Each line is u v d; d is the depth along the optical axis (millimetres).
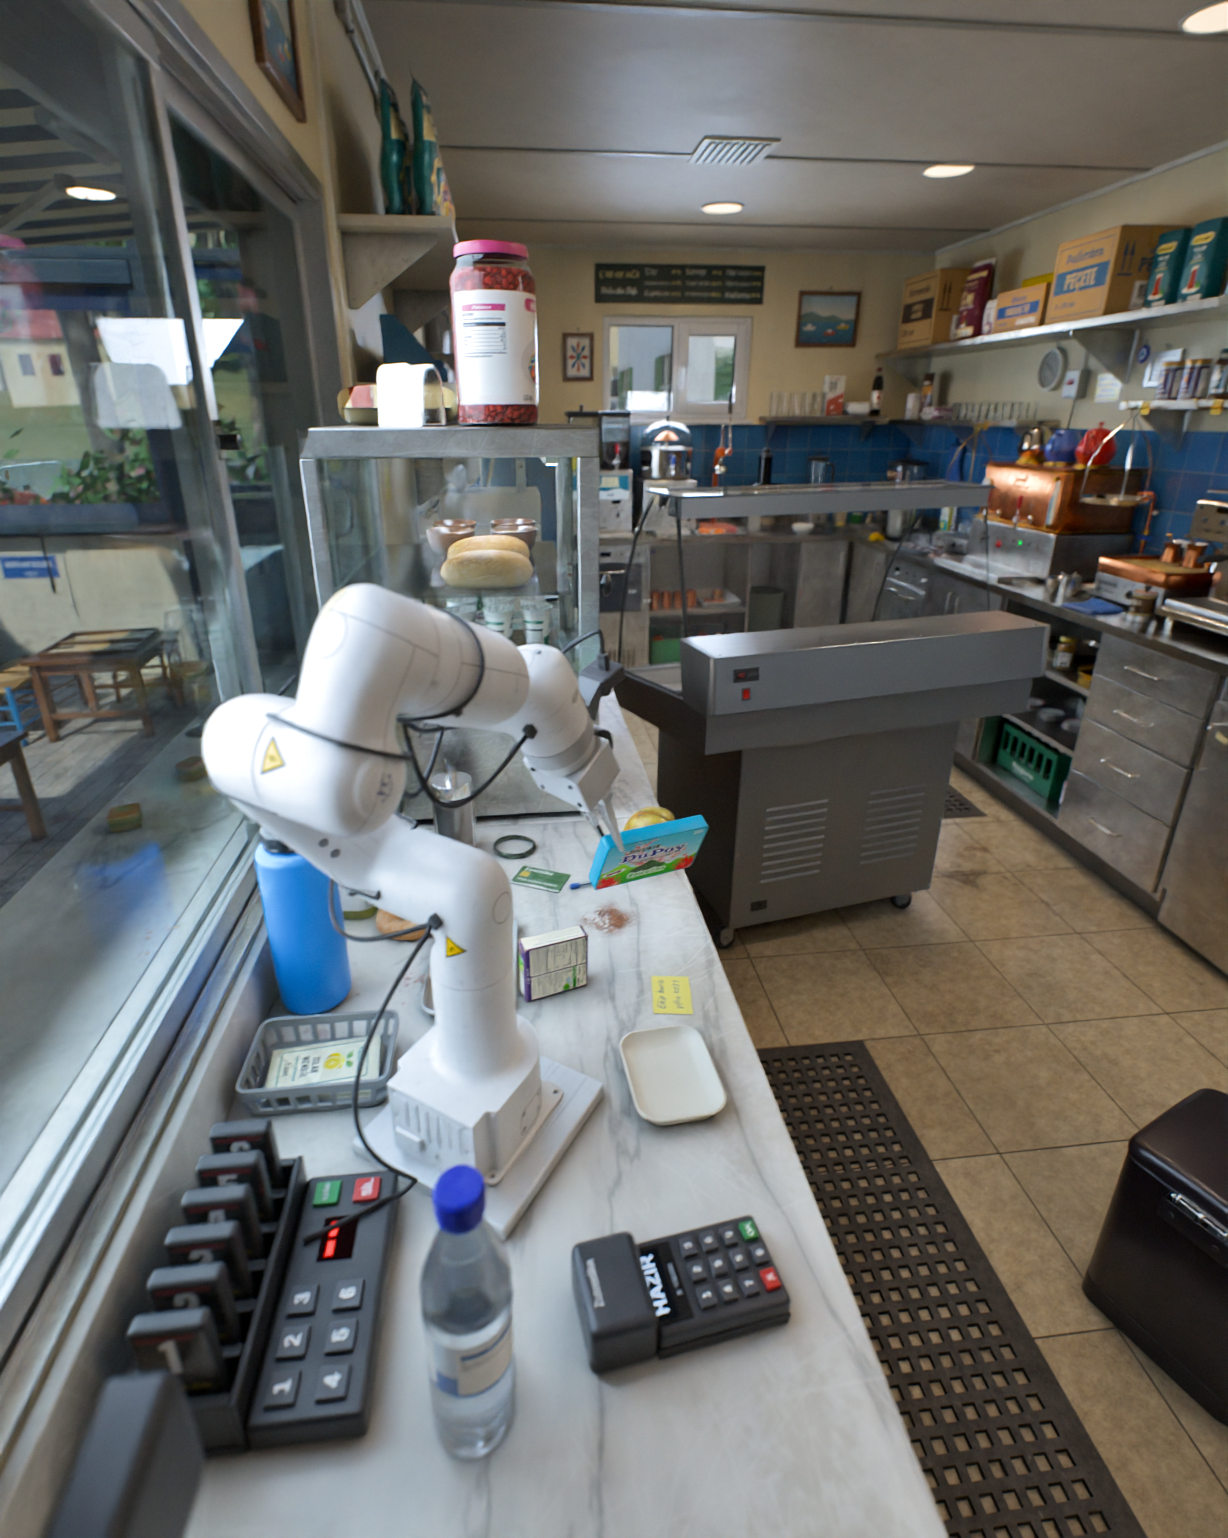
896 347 5178
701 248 4822
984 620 2431
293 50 1313
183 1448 293
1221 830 2433
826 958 2599
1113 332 3432
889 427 5354
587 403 5093
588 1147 788
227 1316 565
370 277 1741
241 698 583
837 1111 2015
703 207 3886
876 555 4651
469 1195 489
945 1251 1678
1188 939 2611
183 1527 290
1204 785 2486
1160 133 2898
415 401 1211
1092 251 3246
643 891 1212
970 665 2319
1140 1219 1465
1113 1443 1373
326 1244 663
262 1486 539
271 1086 835
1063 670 3245
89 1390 553
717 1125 813
